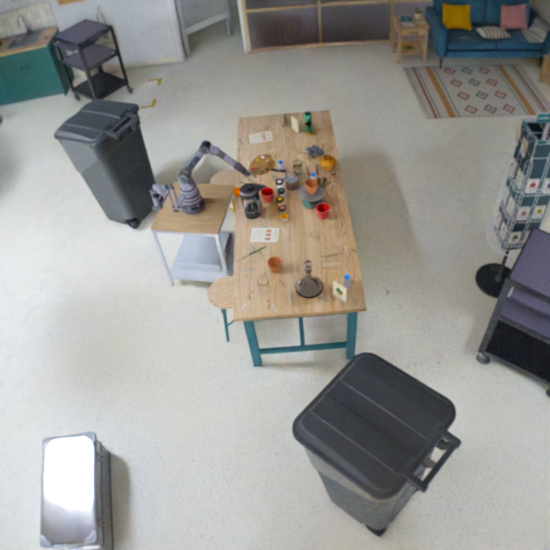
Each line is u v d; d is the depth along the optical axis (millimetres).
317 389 4039
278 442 3784
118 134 4460
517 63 6985
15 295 4914
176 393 4111
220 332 4456
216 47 7847
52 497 3253
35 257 5227
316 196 4156
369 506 2743
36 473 3720
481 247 4814
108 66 7626
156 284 4854
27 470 3738
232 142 6161
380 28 7515
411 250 4862
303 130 4929
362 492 2555
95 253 5183
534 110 6188
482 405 3809
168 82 7259
